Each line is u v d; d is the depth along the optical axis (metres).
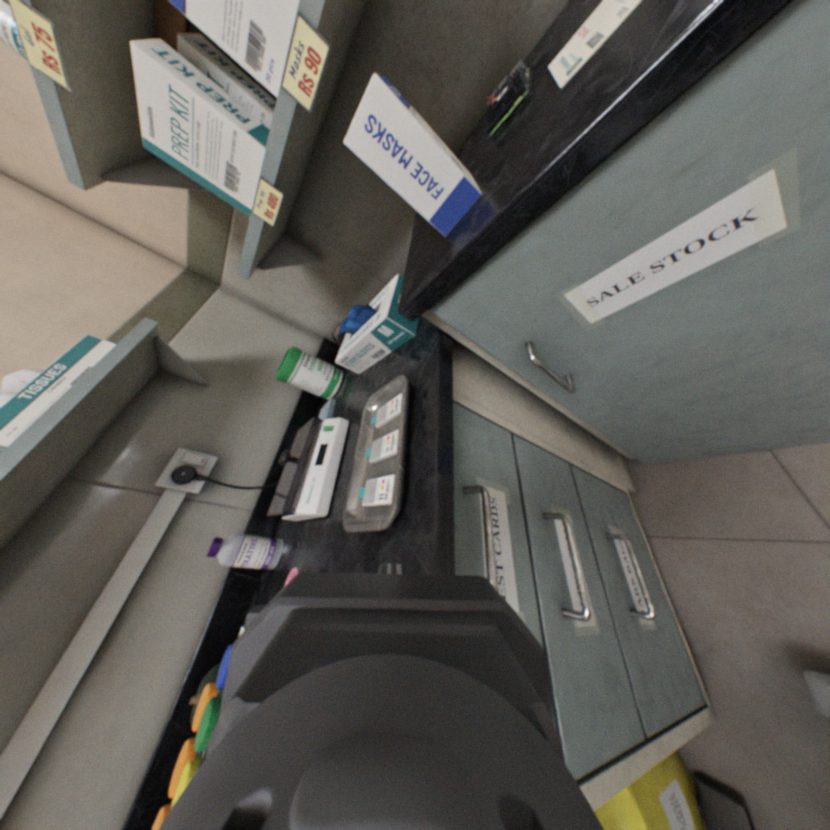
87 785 0.383
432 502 0.265
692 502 0.669
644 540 0.642
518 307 0.331
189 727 0.446
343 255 0.701
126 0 0.357
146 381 0.611
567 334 0.359
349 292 0.801
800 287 0.269
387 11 0.375
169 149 0.397
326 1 0.261
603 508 0.577
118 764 0.404
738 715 0.505
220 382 0.719
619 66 0.188
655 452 0.639
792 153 0.190
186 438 0.623
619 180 0.215
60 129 0.371
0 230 0.584
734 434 0.526
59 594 0.435
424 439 0.322
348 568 0.331
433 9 0.369
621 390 0.449
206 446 0.640
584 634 0.360
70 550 0.460
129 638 0.458
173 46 0.425
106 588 0.455
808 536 0.528
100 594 0.459
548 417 0.601
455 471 0.342
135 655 0.455
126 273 0.698
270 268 0.589
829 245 0.235
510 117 0.328
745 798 0.468
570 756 0.267
